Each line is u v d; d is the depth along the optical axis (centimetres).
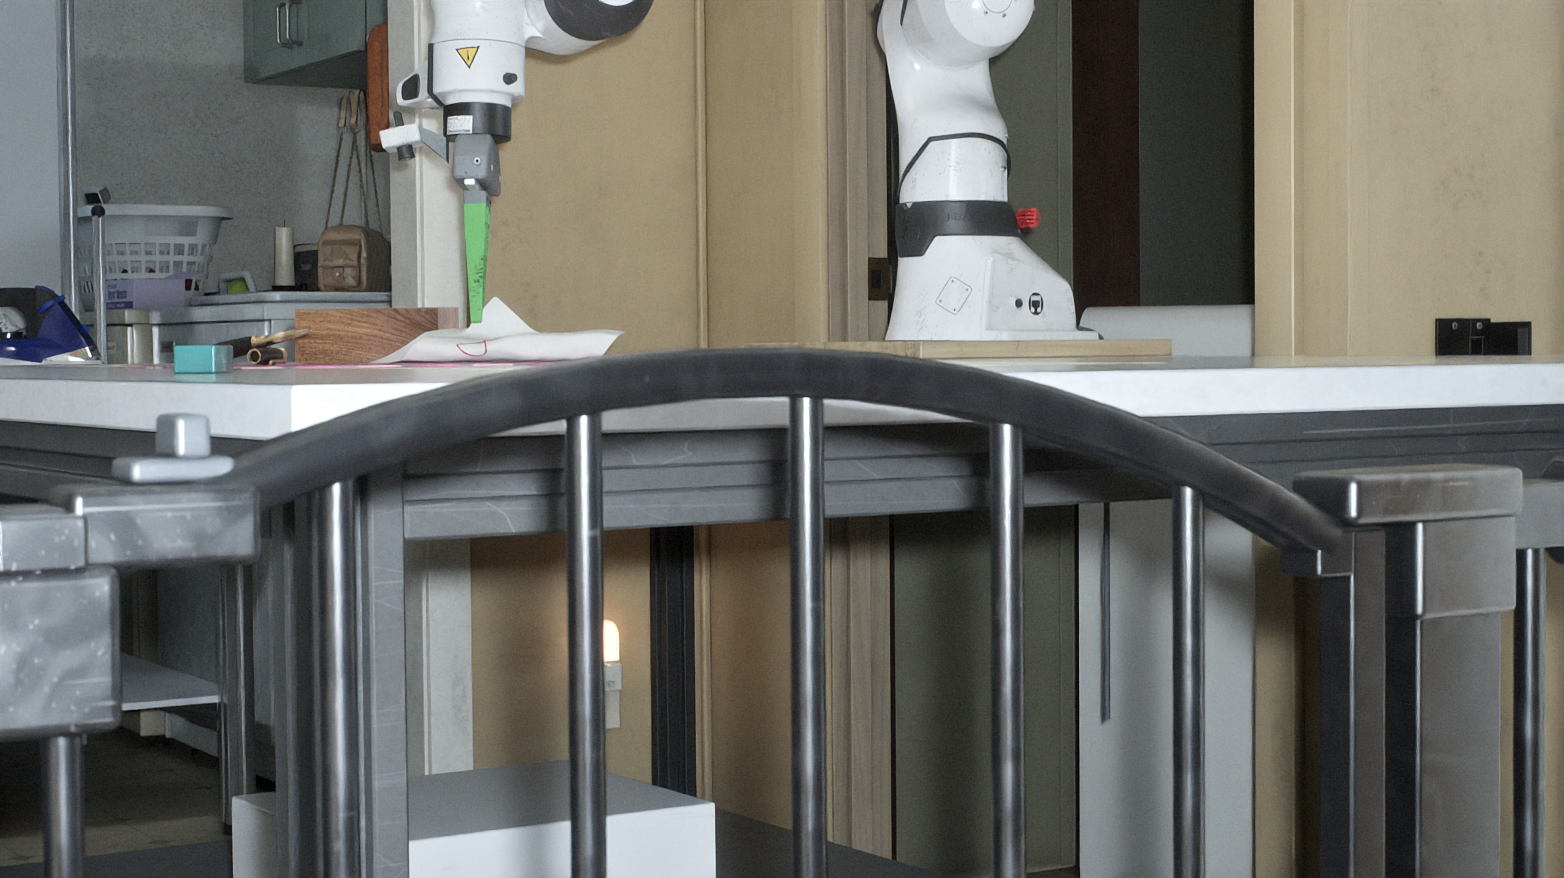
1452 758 81.6
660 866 215.2
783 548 332.7
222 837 416.1
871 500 118.2
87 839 415.3
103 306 477.0
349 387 102.5
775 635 335.1
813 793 69.1
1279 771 248.1
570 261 338.3
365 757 105.2
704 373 66.3
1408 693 81.1
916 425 119.6
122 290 511.0
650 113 344.2
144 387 117.2
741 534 342.2
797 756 69.3
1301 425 133.5
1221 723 325.2
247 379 120.3
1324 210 242.6
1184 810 76.5
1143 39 639.7
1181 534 76.3
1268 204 247.4
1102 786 333.0
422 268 326.3
